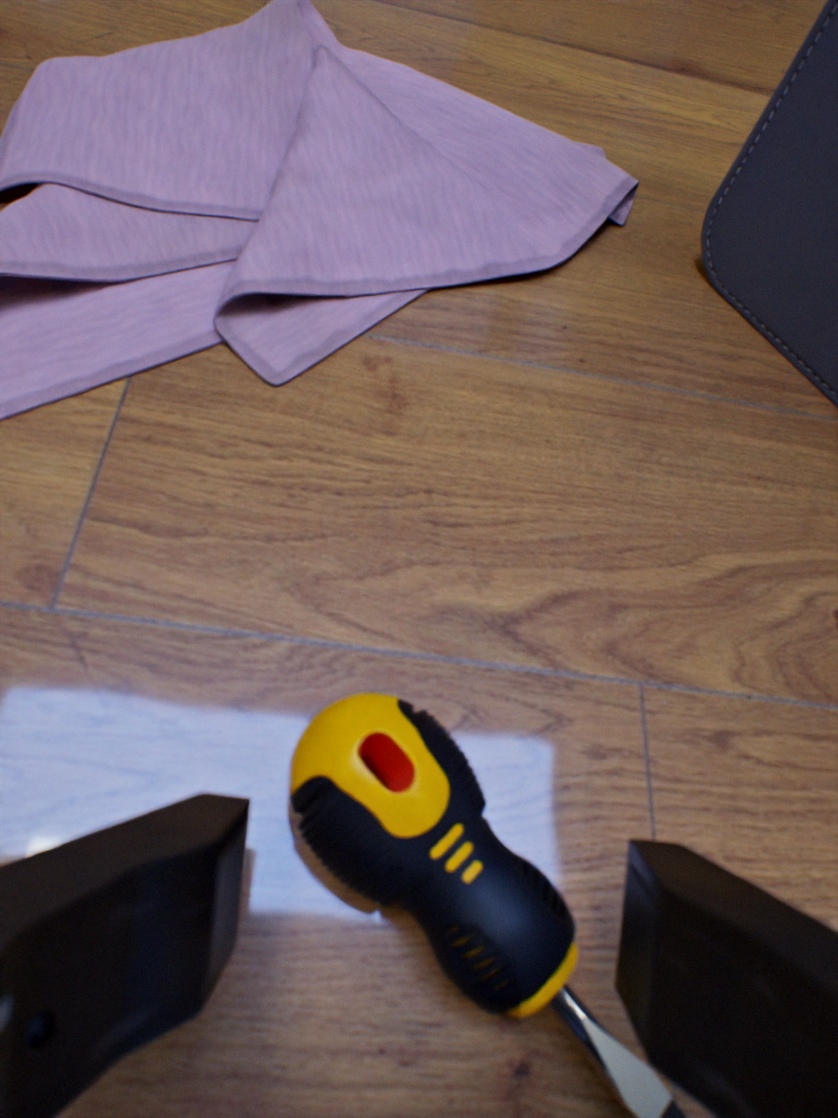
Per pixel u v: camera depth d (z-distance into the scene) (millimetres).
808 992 83
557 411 224
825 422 244
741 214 245
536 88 310
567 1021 135
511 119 272
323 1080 135
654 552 206
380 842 131
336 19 308
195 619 173
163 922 98
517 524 202
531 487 209
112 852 97
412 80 276
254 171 246
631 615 195
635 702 183
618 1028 148
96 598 171
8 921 77
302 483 196
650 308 255
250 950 143
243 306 218
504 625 187
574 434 221
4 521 176
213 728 162
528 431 219
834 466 235
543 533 202
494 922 130
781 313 249
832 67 204
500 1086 140
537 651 185
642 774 174
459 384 223
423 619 183
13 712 156
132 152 237
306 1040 138
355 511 195
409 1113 135
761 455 231
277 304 222
